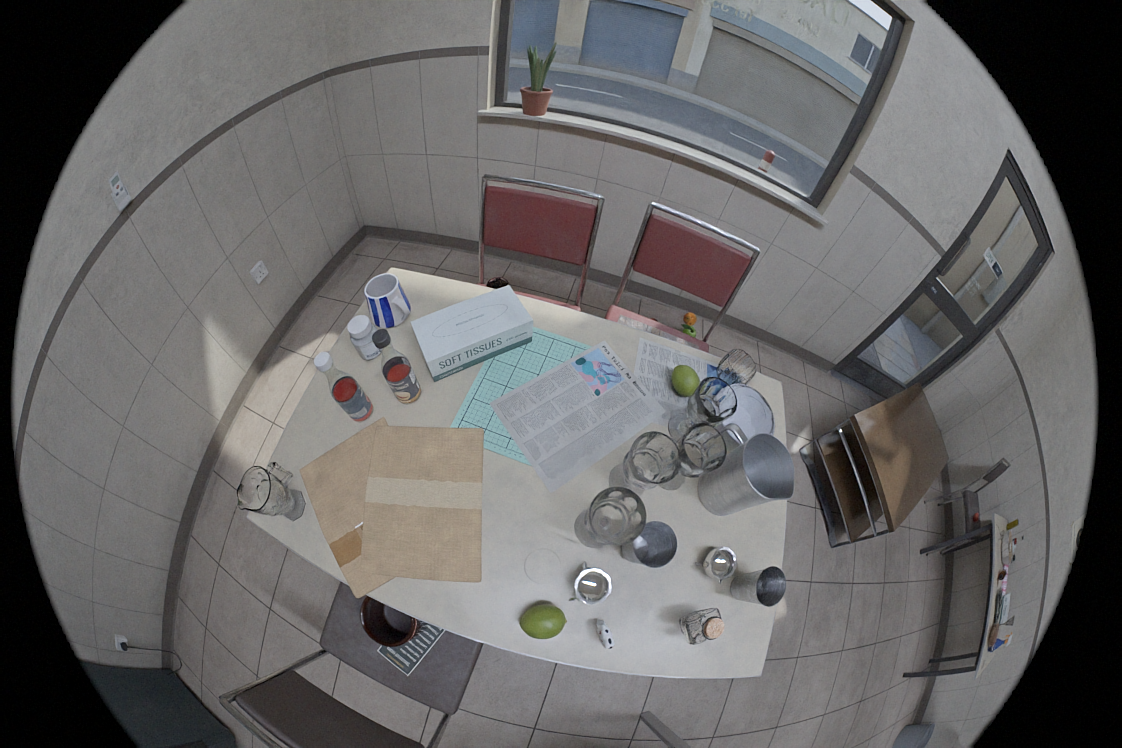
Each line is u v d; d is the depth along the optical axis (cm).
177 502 86.0
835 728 74.2
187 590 78.4
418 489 55.8
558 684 97.4
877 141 63.2
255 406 132.2
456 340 63.3
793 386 175.4
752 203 119.5
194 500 98.3
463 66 94.1
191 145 45.7
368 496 53.7
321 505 51.9
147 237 46.3
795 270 138.4
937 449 116.1
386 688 86.9
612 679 99.6
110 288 35.0
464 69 95.4
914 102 34.4
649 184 130.3
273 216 113.0
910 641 94.0
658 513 59.4
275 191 106.3
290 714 28.9
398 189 160.4
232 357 117.2
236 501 108.8
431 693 58.5
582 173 134.6
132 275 45.1
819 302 147.0
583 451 63.6
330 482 54.2
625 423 67.3
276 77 63.3
